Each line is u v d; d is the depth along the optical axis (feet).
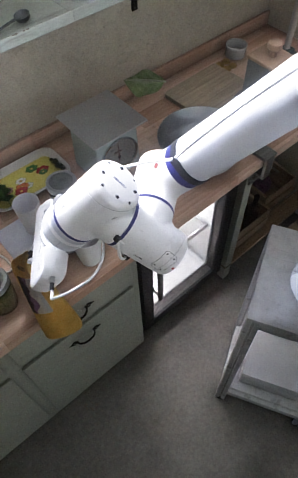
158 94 5.309
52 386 4.822
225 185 4.431
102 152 4.087
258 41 5.981
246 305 5.549
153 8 4.684
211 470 5.473
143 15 4.651
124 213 2.354
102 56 4.628
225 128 2.305
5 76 4.000
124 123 4.051
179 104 5.128
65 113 4.141
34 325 3.554
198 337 6.504
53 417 5.854
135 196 2.375
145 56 5.065
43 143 4.775
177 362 6.284
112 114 4.128
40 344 3.965
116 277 4.153
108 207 2.267
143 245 2.528
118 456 5.572
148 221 2.524
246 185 5.133
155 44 5.051
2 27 3.218
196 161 2.498
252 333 3.888
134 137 4.275
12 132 4.461
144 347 6.419
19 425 4.896
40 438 5.702
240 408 5.907
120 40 4.656
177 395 6.012
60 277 2.687
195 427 5.769
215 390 6.049
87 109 4.173
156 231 2.547
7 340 3.474
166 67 5.357
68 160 4.655
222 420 5.818
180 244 2.646
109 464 5.519
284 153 7.515
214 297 6.893
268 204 7.183
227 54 5.715
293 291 3.794
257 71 3.911
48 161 4.632
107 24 4.406
